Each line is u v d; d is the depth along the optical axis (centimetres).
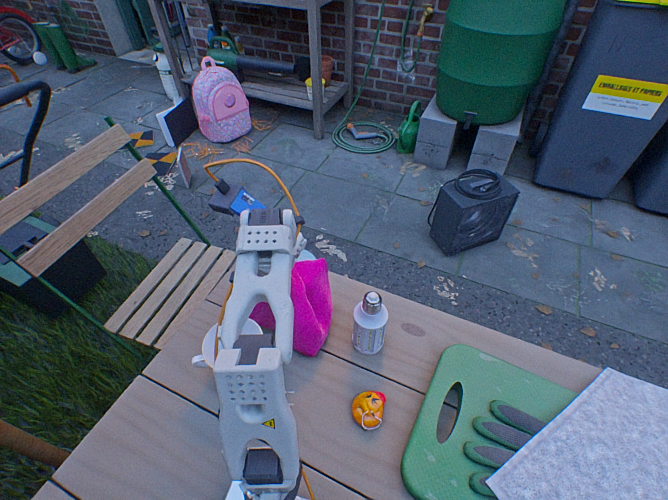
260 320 56.3
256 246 34.3
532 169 217.1
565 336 141.5
